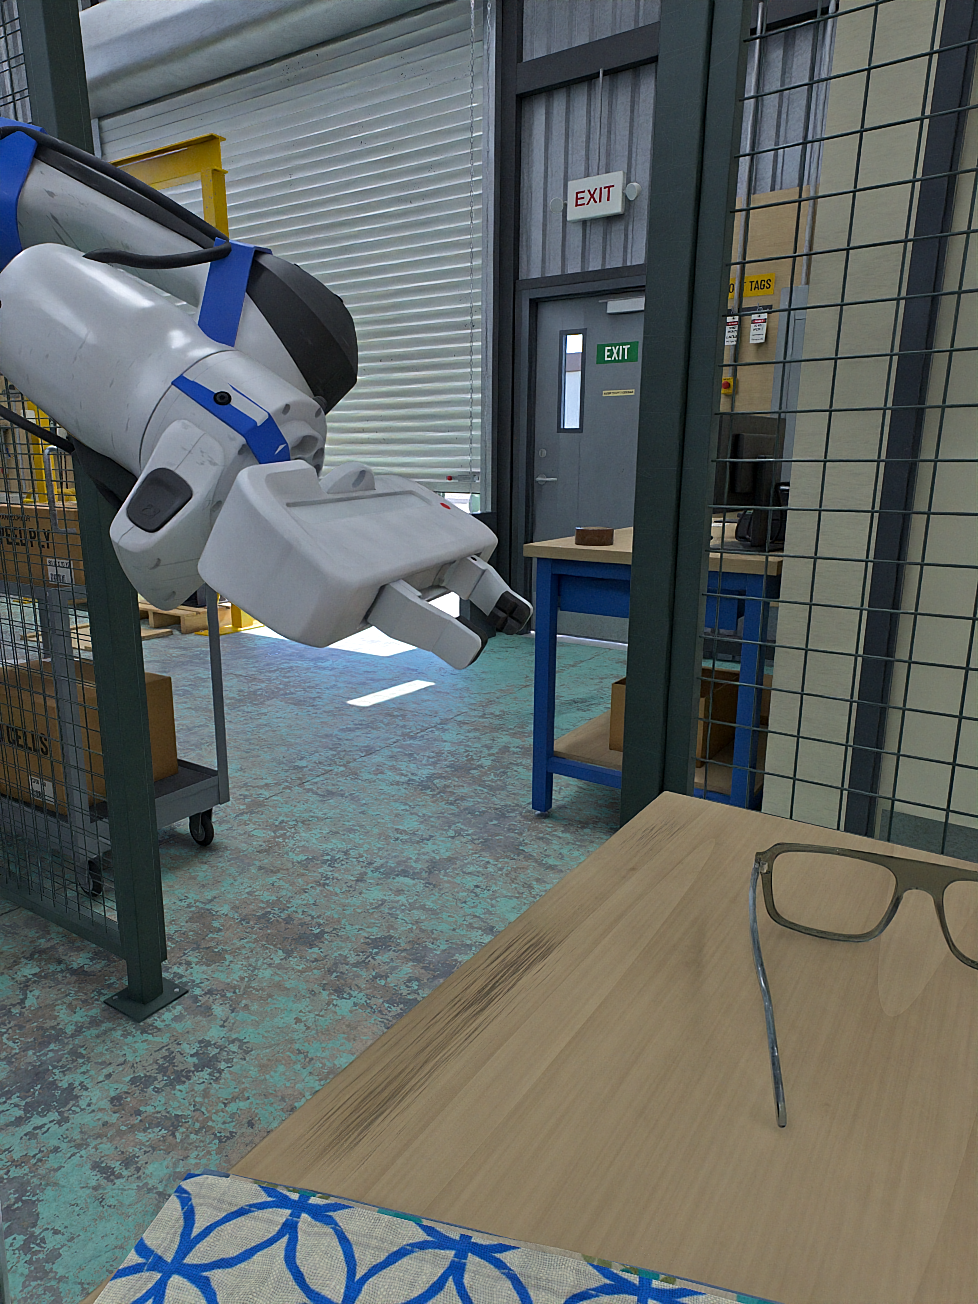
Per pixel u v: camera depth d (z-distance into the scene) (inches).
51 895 81.78
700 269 35.41
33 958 77.17
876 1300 9.67
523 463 207.03
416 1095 12.50
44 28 54.58
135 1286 9.63
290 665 183.83
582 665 185.20
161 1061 64.15
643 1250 10.17
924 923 17.23
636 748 40.66
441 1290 9.54
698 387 36.31
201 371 15.98
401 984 73.17
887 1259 10.14
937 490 75.82
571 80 184.52
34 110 57.25
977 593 32.51
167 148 204.11
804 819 85.53
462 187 201.39
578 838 101.10
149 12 224.18
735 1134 11.86
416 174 207.71
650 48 174.06
